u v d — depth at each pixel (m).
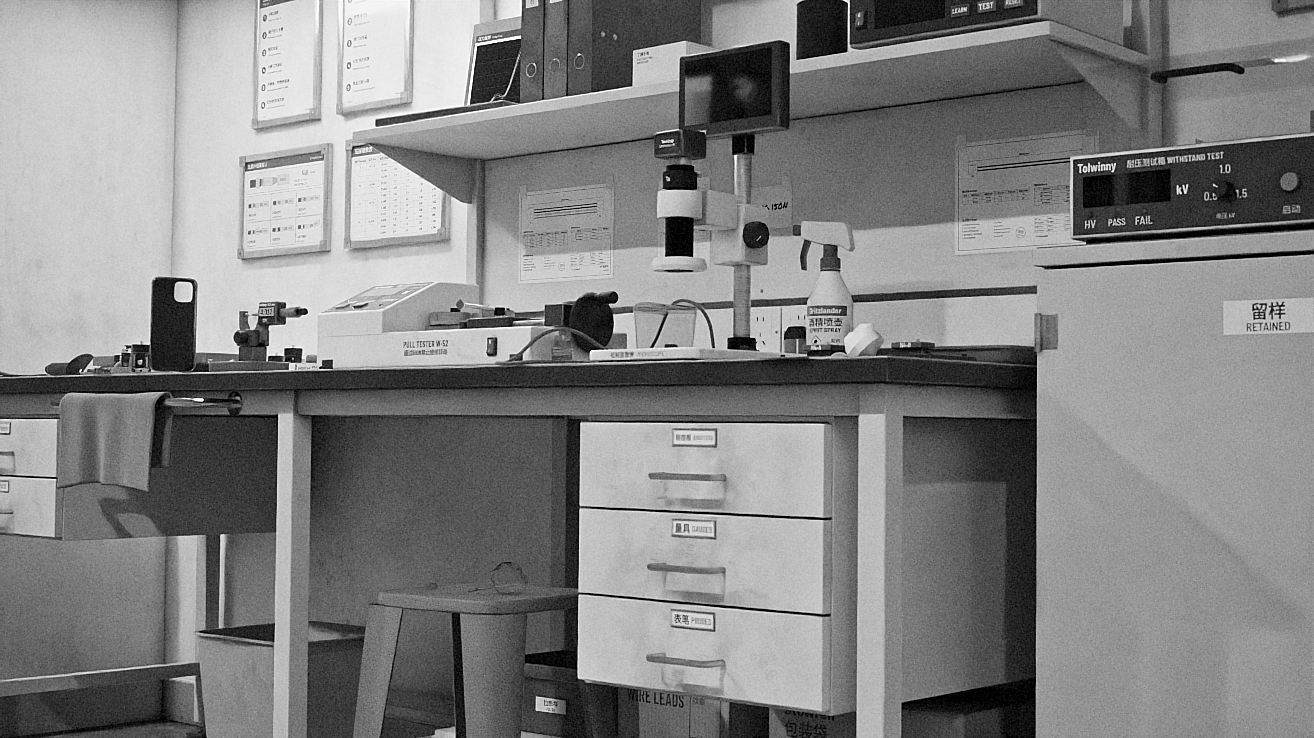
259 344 3.157
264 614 4.125
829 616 2.237
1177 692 2.177
